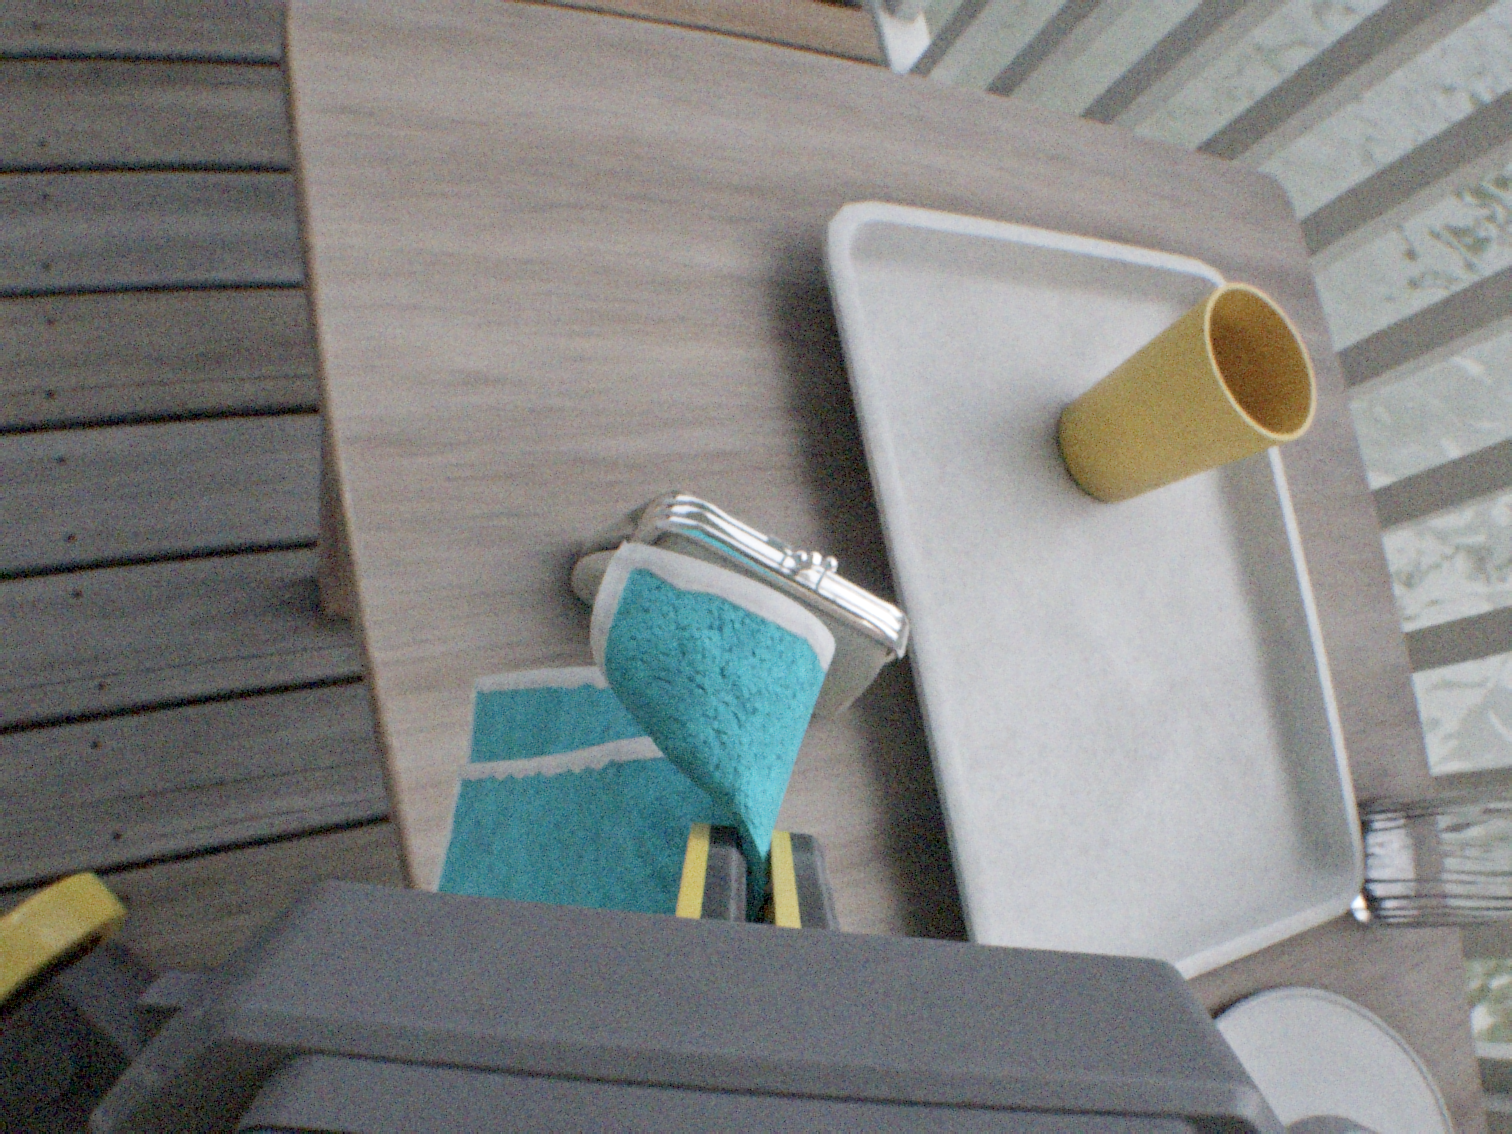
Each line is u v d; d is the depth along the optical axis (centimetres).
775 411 41.6
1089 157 53.0
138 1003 9.2
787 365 42.1
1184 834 50.6
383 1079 7.5
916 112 47.1
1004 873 44.7
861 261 43.4
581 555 36.5
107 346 87.7
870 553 43.3
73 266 86.1
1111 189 53.6
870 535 43.3
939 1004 9.3
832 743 41.5
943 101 48.1
